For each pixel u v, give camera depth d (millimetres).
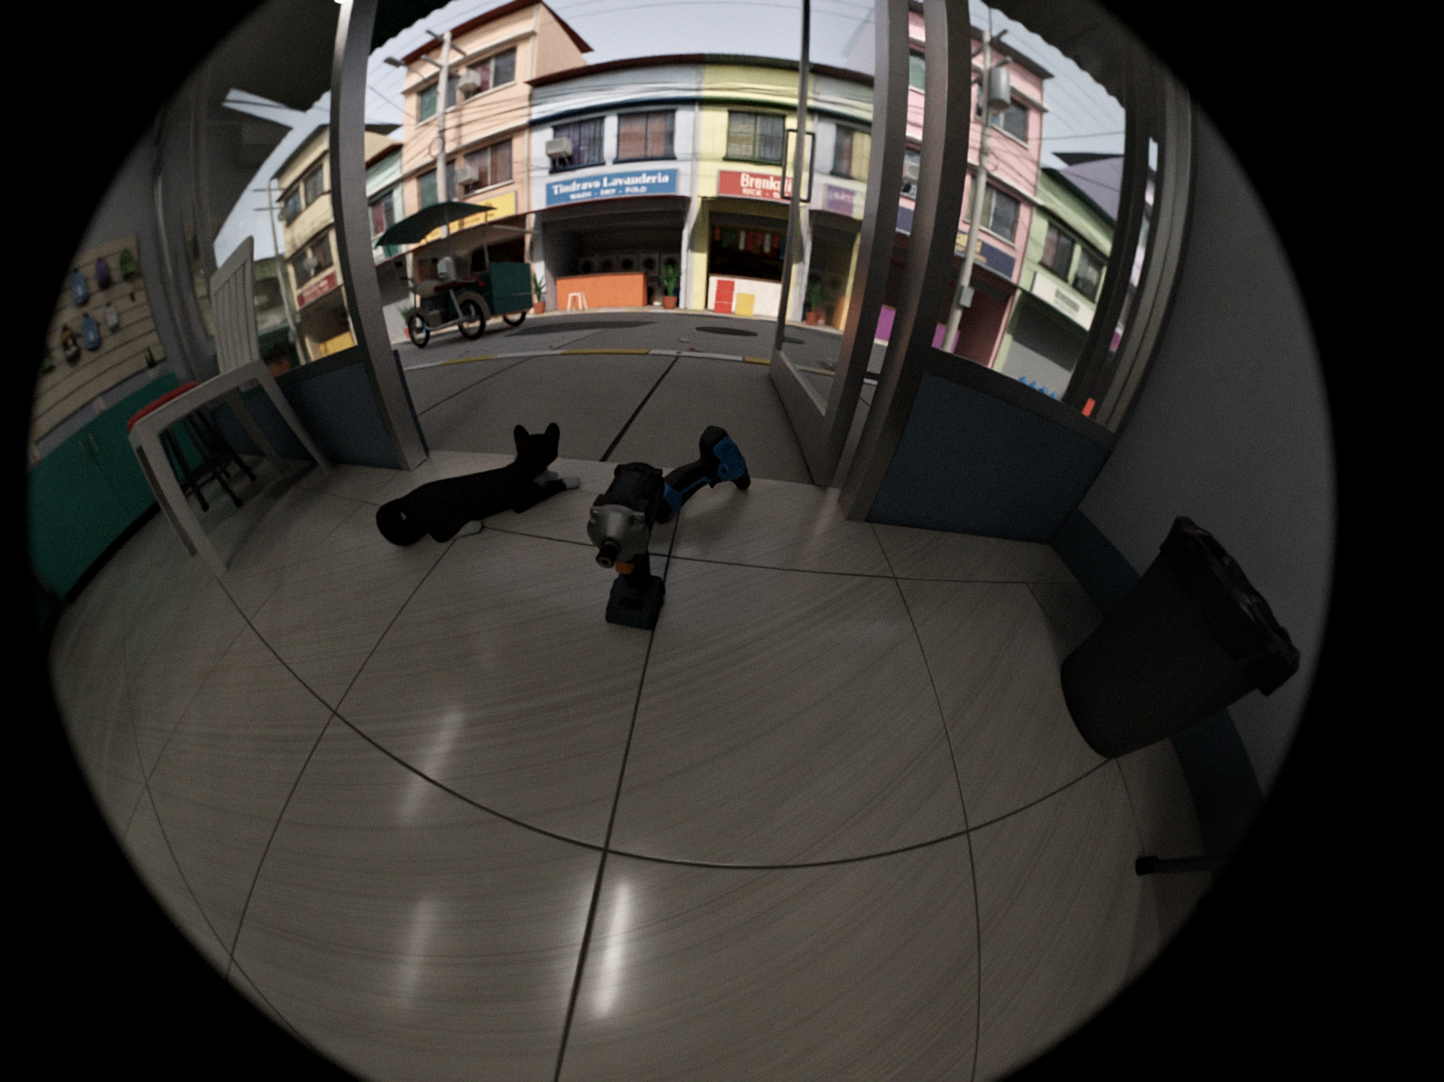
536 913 123
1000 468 452
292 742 157
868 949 87
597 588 441
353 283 363
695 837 200
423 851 138
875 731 274
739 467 578
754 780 245
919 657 346
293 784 121
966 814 169
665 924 130
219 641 187
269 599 297
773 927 123
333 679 246
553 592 428
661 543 521
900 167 264
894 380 419
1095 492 391
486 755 239
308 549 415
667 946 112
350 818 130
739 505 614
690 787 241
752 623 405
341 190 228
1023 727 226
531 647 355
